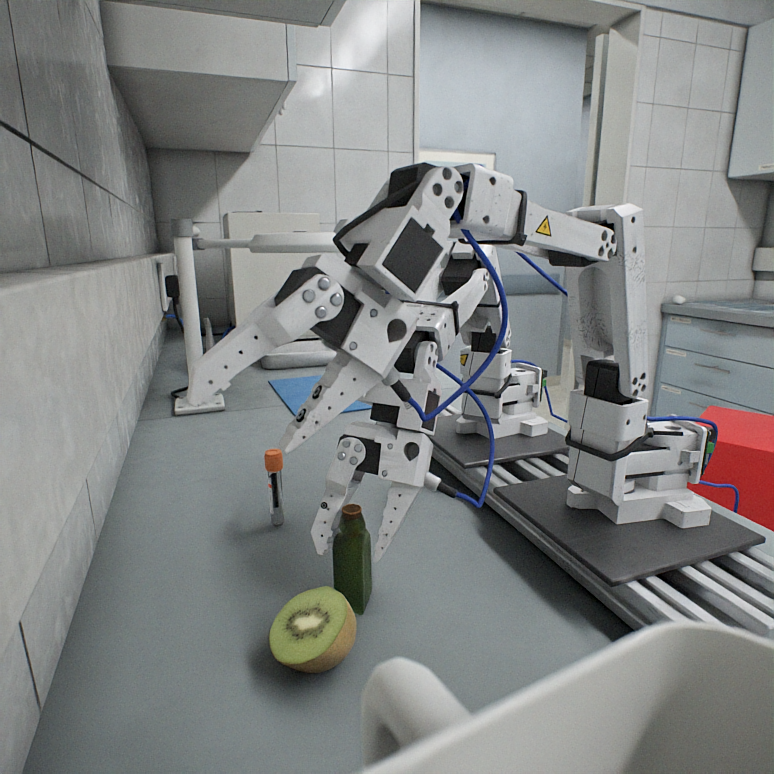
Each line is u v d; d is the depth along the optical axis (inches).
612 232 13.43
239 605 15.87
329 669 13.44
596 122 93.43
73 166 21.46
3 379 7.14
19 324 7.97
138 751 11.23
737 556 15.86
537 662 13.61
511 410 25.84
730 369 86.35
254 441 29.31
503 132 146.93
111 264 18.30
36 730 11.72
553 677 3.84
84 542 17.53
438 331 15.87
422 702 4.57
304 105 68.36
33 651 12.09
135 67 34.92
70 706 12.35
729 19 87.49
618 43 86.03
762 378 81.44
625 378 15.33
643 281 14.54
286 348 51.94
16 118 14.66
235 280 55.99
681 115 88.73
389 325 11.76
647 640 4.23
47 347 9.28
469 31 136.93
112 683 13.01
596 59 91.58
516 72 143.98
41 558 7.91
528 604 15.83
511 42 141.45
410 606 15.79
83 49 26.21
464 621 15.13
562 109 151.35
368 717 5.27
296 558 18.26
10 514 6.91
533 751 3.81
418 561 18.05
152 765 10.93
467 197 10.94
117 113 37.59
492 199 11.14
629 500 17.18
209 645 14.27
